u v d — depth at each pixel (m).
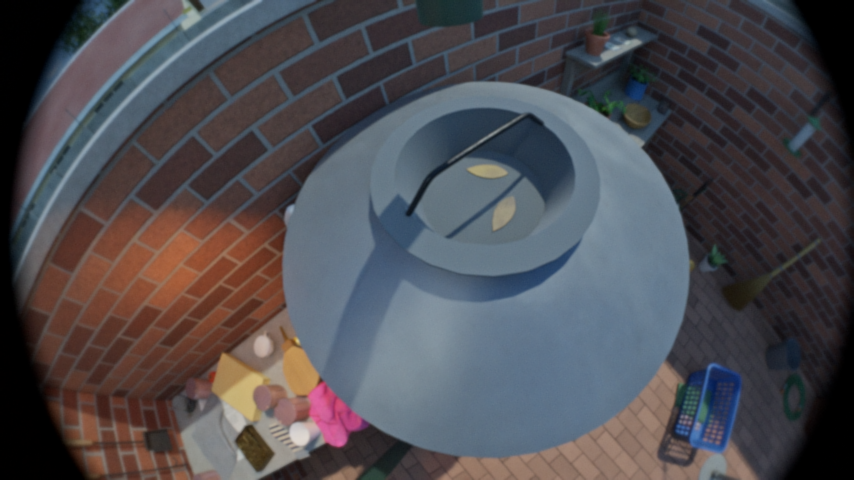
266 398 0.764
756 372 1.069
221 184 0.534
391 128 0.564
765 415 0.868
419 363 0.342
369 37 0.525
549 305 0.331
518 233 0.433
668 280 0.349
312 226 0.496
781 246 0.958
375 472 0.807
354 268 0.411
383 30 0.530
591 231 0.360
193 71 0.323
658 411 1.219
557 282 0.338
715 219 1.456
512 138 0.487
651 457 1.076
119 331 0.484
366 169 0.498
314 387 0.834
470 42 0.701
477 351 0.330
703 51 0.908
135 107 0.275
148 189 0.394
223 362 0.902
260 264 0.798
